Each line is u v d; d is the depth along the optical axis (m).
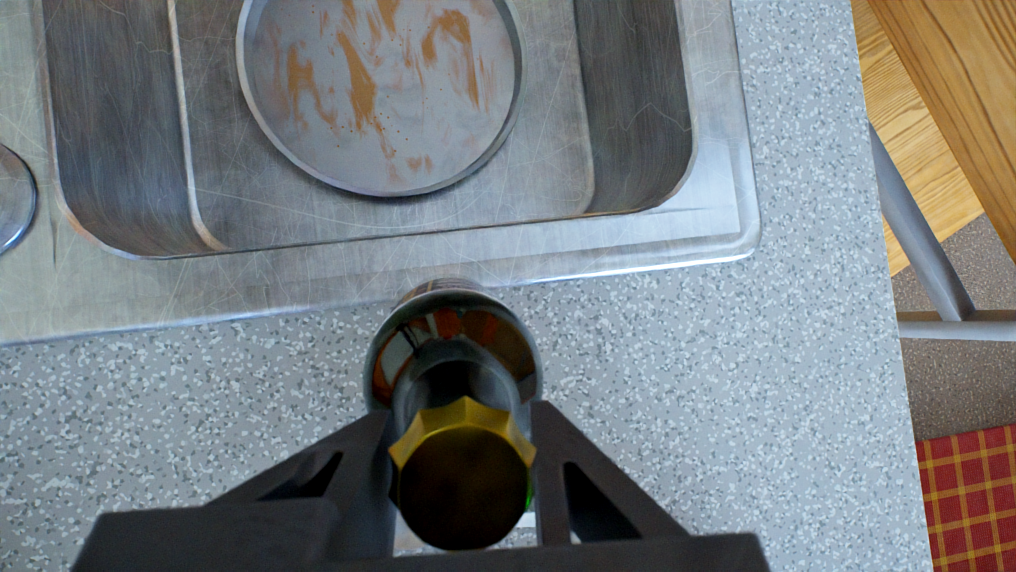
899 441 0.414
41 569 0.322
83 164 0.359
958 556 1.442
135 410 0.334
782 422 0.400
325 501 0.084
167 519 0.082
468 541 0.105
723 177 0.400
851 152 0.420
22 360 0.326
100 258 0.333
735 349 0.397
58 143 0.337
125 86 0.421
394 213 0.532
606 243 0.383
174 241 0.445
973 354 1.486
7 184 0.320
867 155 0.422
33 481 0.324
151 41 0.471
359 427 0.121
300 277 0.350
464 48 0.547
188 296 0.339
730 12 0.405
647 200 0.425
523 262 0.372
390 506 0.123
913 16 0.530
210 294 0.341
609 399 0.381
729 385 0.395
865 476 0.408
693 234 0.394
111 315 0.331
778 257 0.406
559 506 0.110
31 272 0.327
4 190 0.320
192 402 0.339
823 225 0.413
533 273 0.372
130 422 0.333
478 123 0.545
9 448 0.322
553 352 0.376
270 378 0.347
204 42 0.512
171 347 0.339
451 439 0.104
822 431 0.405
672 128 0.425
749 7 0.412
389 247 0.360
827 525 0.402
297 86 0.520
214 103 0.511
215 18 0.515
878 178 0.625
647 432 0.384
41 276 0.327
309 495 0.109
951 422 1.466
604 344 0.382
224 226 0.507
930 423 1.456
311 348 0.352
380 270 0.358
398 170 0.531
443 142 0.539
